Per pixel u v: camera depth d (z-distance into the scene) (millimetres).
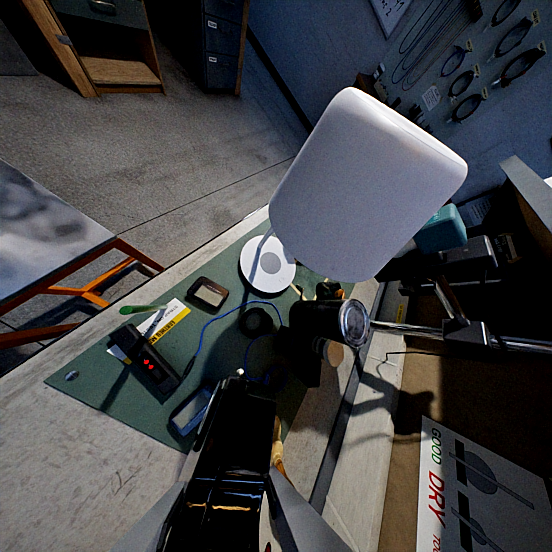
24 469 179
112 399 223
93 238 314
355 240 114
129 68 1048
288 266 430
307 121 2187
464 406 342
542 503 227
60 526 184
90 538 193
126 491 215
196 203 1181
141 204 992
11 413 182
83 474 199
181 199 1129
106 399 221
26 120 801
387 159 81
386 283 763
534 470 247
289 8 1595
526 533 220
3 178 270
